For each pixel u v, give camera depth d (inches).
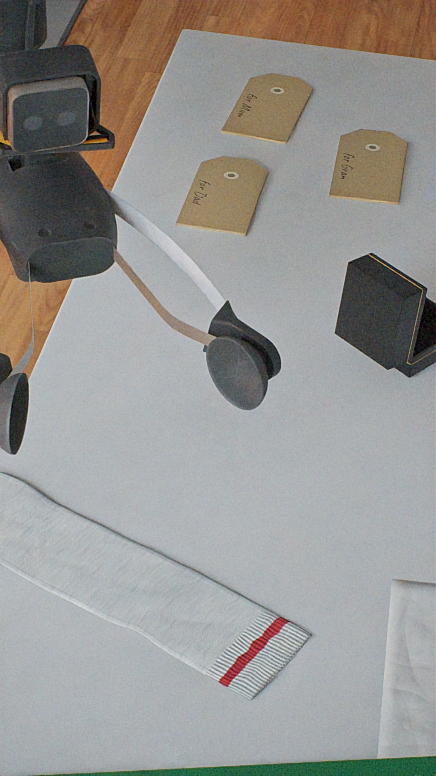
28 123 40.45
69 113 40.57
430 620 42.58
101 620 42.39
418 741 40.03
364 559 43.96
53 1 120.70
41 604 42.71
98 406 47.73
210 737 40.01
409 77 59.58
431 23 120.06
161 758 39.55
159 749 39.72
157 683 41.07
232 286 51.48
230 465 46.23
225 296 51.15
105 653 41.68
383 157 56.07
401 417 47.66
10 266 100.45
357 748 39.87
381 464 46.37
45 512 44.69
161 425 47.25
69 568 43.42
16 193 41.63
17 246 40.92
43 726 40.13
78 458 46.30
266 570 43.64
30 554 43.69
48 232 40.86
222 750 39.76
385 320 47.33
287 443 46.86
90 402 47.84
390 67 60.00
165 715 40.42
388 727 40.29
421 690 41.07
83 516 44.73
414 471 46.21
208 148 56.40
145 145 56.45
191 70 59.62
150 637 41.83
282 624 42.30
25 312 97.60
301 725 40.30
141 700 40.71
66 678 41.12
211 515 44.93
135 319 50.34
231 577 43.45
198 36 61.16
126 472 45.97
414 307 47.16
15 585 43.13
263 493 45.52
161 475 45.91
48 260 40.81
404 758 39.55
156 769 39.20
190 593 42.88
